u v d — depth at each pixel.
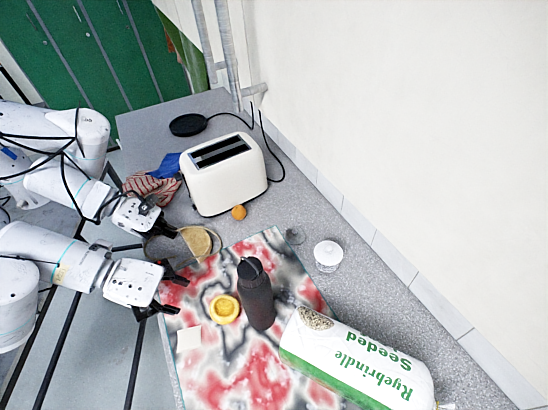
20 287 0.480
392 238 0.214
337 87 0.205
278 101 0.308
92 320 1.646
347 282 0.751
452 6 0.116
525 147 0.112
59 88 2.277
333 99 0.215
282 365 0.624
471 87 0.122
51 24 2.016
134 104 2.618
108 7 2.099
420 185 0.169
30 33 1.995
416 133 0.157
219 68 0.371
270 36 0.268
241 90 0.310
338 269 0.779
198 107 1.471
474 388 0.575
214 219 0.932
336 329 0.553
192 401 0.588
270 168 1.095
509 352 0.156
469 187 0.140
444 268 0.177
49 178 0.680
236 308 0.687
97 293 1.763
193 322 0.701
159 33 2.353
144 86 2.559
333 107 0.219
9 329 0.514
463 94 0.126
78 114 0.676
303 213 0.927
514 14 0.099
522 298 0.137
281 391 0.591
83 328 1.616
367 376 0.496
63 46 2.123
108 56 2.292
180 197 1.013
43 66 2.143
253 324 0.643
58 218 1.031
